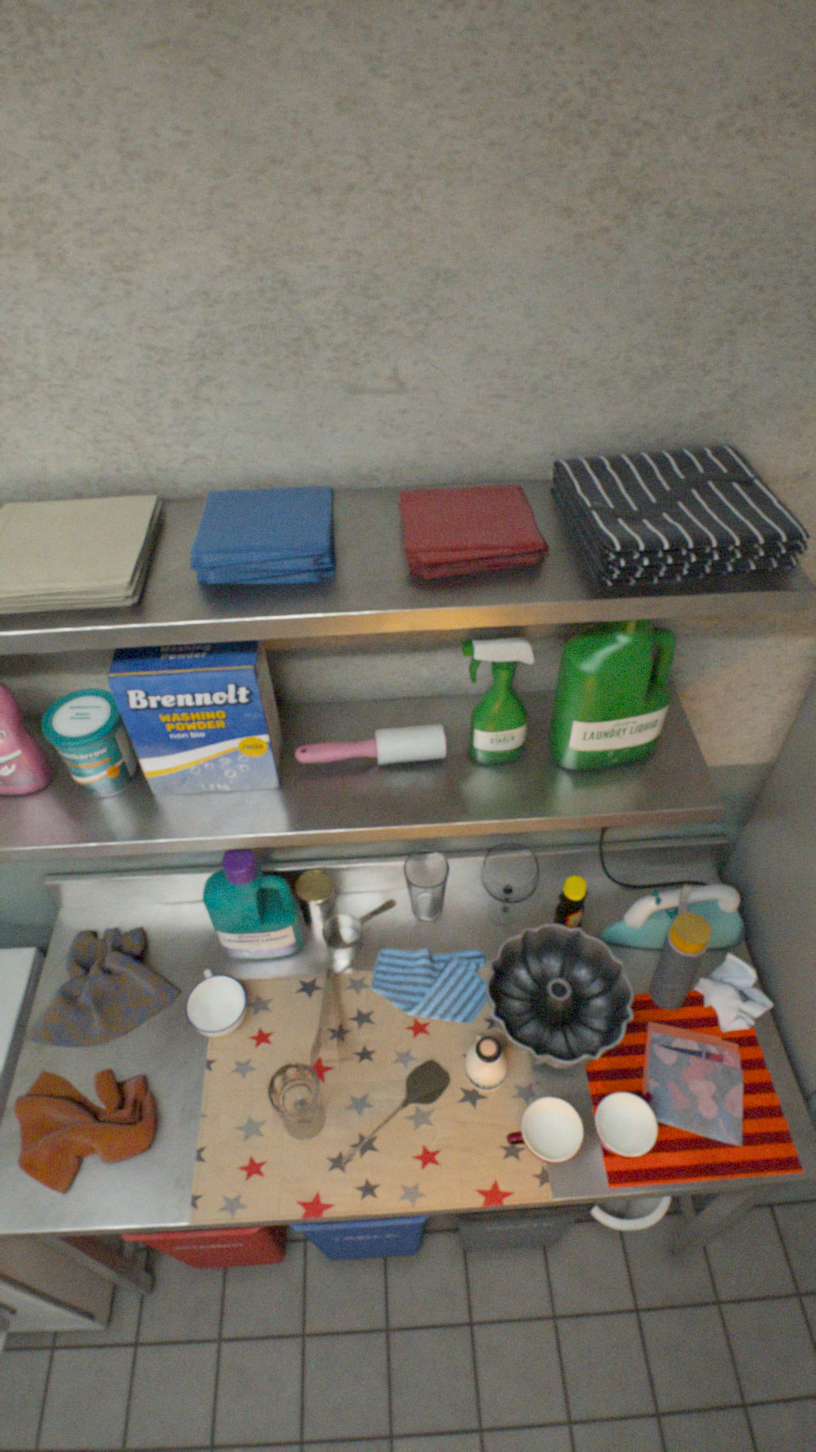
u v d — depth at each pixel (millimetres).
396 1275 1909
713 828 1604
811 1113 1396
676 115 739
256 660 1007
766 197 794
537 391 931
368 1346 1810
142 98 706
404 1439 1690
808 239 824
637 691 1059
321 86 709
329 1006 1484
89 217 773
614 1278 1893
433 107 725
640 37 694
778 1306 1841
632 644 1013
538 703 1269
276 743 1138
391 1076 1391
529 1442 1681
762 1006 1420
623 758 1159
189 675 988
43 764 1151
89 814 1132
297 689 1258
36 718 1271
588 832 1588
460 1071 1395
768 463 1015
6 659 1178
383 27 680
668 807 1118
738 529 837
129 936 1550
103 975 1491
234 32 676
